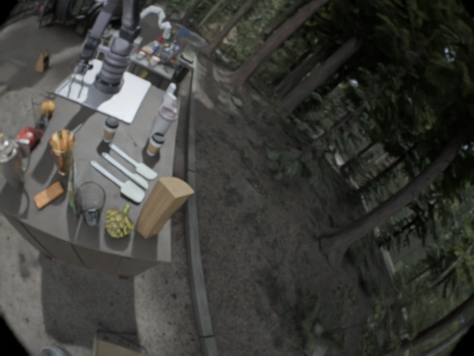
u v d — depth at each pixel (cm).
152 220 43.3
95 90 65.0
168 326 93.1
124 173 59.3
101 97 66.4
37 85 90.6
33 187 26.9
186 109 305.4
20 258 33.9
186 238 159.6
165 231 58.5
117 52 58.6
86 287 70.4
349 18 338.7
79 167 45.2
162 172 73.6
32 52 76.3
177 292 119.8
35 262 45.4
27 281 29.9
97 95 64.8
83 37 185.3
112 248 41.0
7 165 13.9
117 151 60.9
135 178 60.5
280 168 281.9
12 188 18.7
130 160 63.5
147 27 474.5
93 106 60.3
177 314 105.7
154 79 290.6
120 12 266.2
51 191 31.9
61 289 52.9
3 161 12.1
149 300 99.6
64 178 38.6
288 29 457.0
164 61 178.7
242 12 620.8
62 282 57.0
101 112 64.0
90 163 49.6
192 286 128.4
